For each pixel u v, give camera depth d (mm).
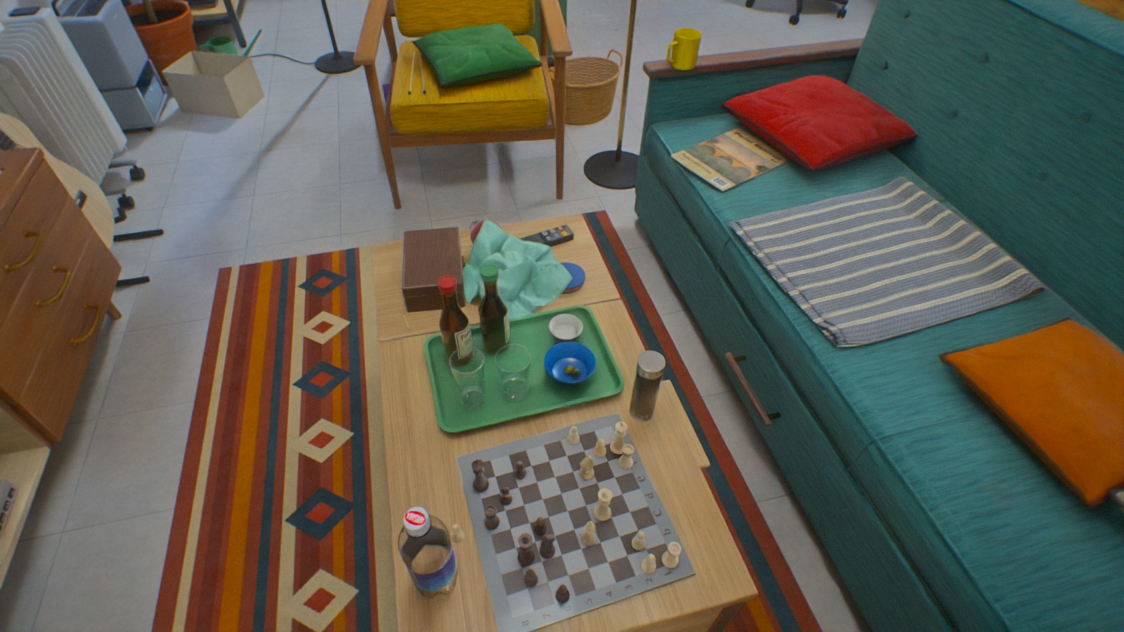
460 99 2019
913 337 1275
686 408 1669
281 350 1808
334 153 2560
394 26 3487
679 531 994
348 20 3545
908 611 1098
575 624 896
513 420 1141
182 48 2881
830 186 1654
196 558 1382
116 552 1395
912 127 1738
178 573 1359
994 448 1094
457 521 1005
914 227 1518
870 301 1338
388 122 2148
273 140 2630
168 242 2156
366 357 1791
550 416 1147
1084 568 946
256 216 2261
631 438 1115
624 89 2212
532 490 1039
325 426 1626
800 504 1481
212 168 2480
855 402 1173
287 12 3626
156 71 2907
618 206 2310
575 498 1029
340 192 2367
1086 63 1272
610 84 2621
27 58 1920
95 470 1539
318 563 1375
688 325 1888
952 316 1309
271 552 1392
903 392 1180
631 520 1002
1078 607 907
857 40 1947
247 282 2010
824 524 1318
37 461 1380
